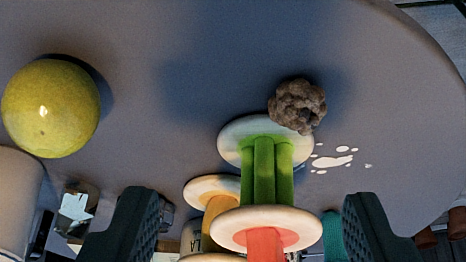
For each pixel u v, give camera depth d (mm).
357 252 116
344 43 253
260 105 294
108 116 296
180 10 228
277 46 252
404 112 310
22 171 314
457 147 356
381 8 240
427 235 1420
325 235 412
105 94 277
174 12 228
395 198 426
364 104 300
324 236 410
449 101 304
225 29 240
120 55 250
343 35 249
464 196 1344
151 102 285
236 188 363
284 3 229
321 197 410
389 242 106
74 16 225
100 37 238
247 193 281
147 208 114
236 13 232
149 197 118
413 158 364
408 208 449
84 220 401
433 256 2050
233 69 265
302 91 257
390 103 301
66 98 216
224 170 360
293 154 323
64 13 223
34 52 243
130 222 106
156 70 262
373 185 398
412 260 100
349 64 268
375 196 130
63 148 223
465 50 1257
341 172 373
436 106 307
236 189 365
